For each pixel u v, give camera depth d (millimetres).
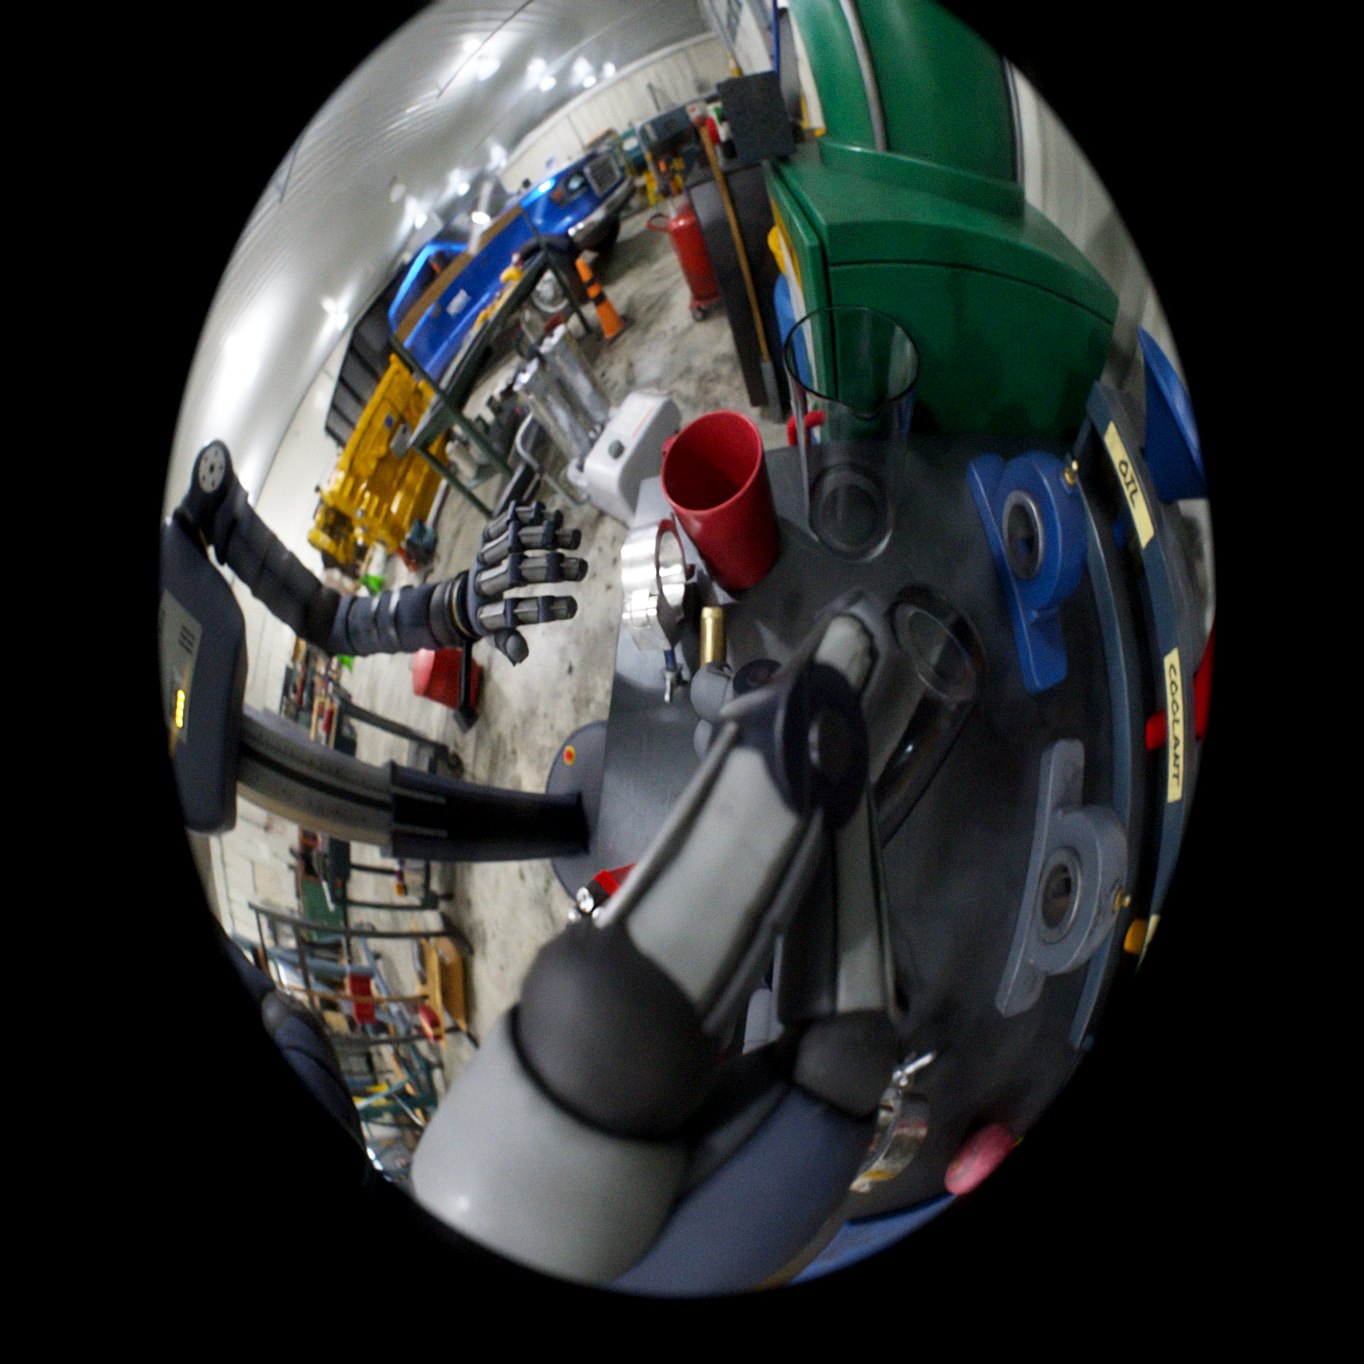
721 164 729
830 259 193
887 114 112
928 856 170
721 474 298
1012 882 125
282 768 204
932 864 167
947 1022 107
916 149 123
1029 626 163
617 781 288
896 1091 78
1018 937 99
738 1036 173
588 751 1047
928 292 181
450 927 1295
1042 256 82
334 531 2884
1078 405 156
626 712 307
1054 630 149
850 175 198
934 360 230
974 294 159
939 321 197
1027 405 208
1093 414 101
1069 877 78
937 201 139
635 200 4503
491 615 218
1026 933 92
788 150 251
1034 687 153
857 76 95
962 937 133
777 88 178
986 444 233
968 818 164
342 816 301
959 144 85
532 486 1546
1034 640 158
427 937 1095
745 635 285
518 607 211
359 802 351
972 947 124
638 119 3993
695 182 732
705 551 260
